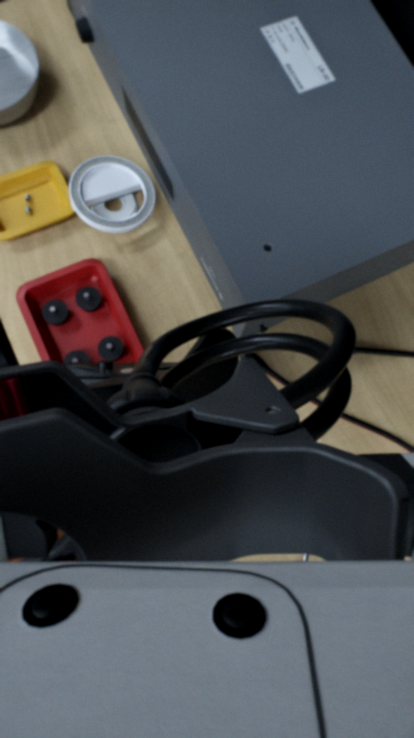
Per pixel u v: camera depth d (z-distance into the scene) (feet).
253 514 0.292
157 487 0.256
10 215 1.465
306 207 1.236
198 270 1.482
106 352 1.343
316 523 0.287
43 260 1.449
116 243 1.481
